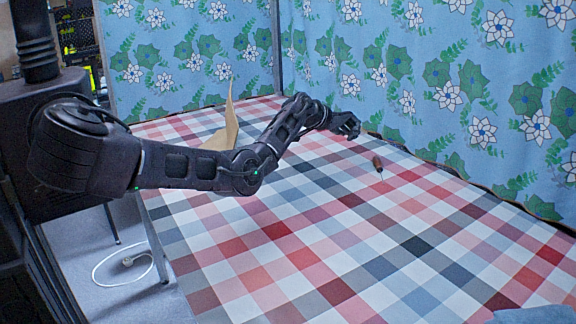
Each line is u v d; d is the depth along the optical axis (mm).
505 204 763
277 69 1566
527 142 704
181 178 545
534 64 639
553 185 659
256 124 1289
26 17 445
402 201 807
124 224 2088
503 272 574
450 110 886
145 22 1239
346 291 576
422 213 760
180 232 739
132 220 2126
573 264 560
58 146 379
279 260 653
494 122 771
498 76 729
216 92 1501
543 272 557
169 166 521
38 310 496
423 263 620
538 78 643
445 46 835
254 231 735
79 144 389
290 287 591
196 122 1338
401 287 573
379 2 995
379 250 663
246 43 1491
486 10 698
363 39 1089
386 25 991
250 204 827
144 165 471
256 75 1567
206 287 596
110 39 1203
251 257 664
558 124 619
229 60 1470
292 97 816
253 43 1504
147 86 1336
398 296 556
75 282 1630
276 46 1521
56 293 594
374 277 600
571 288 510
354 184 887
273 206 816
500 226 693
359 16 1086
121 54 1246
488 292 538
